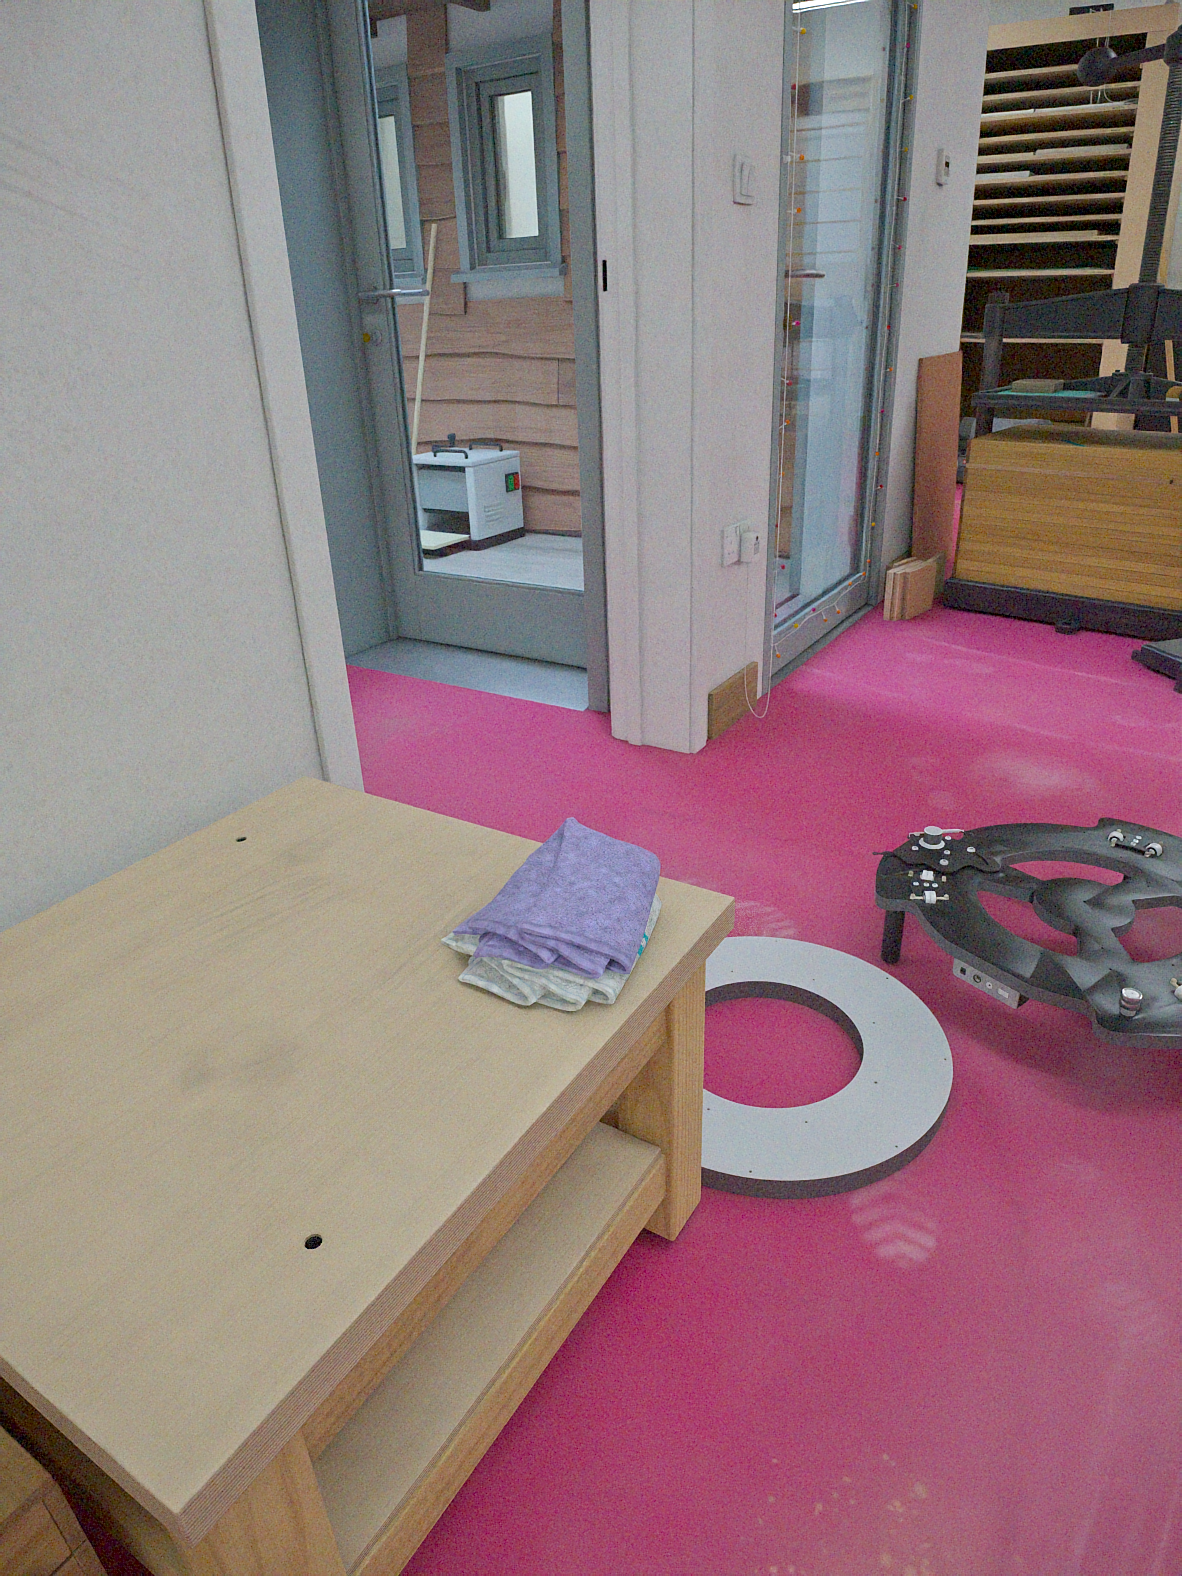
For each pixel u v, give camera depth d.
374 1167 0.679
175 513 1.063
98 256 0.930
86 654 1.009
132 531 1.024
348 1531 0.709
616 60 1.788
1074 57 5.508
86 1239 0.628
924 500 3.520
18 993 0.868
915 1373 0.964
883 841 1.927
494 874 1.028
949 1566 0.806
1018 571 3.149
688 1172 1.088
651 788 2.173
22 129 0.845
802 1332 1.010
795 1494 0.866
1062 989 1.277
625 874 0.898
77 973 0.893
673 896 0.978
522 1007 0.831
